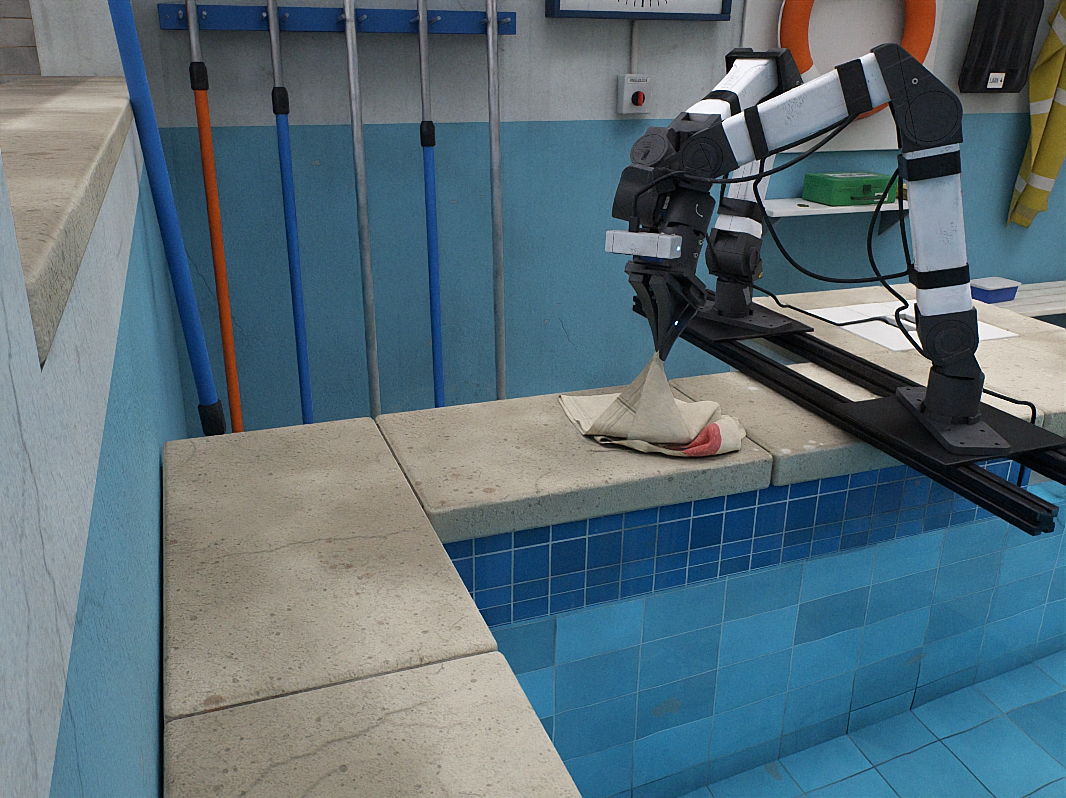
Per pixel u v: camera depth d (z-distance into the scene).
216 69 2.525
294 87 2.609
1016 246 3.757
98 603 0.461
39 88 1.683
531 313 3.101
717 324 1.561
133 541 0.682
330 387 2.943
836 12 3.100
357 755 0.662
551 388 3.224
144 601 0.713
